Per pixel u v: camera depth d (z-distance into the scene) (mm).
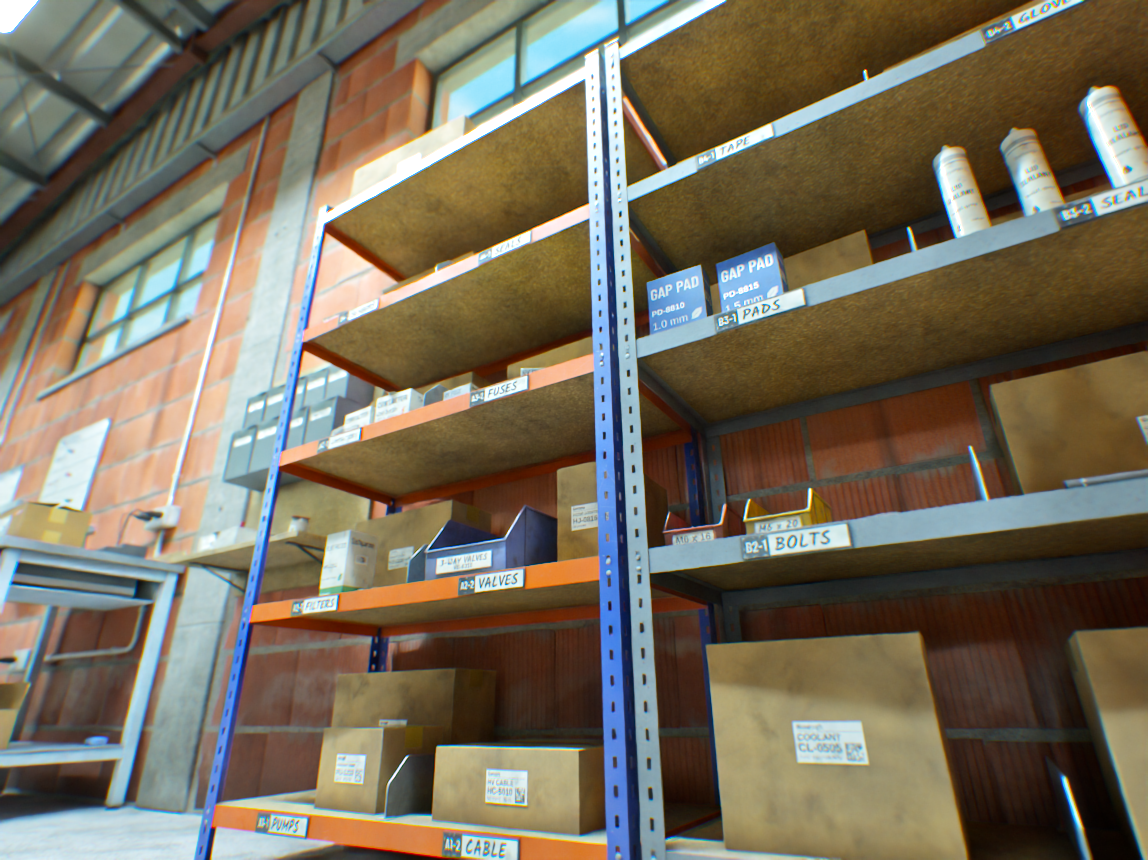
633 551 1056
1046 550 1060
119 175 5508
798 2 1435
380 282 2610
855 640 888
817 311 1113
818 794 847
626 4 2602
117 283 4697
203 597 2467
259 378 2817
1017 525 793
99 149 5572
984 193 1381
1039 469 1013
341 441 1577
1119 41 1066
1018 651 1138
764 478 1480
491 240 2152
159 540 2793
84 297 4683
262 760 2028
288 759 1967
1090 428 996
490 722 1557
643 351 1189
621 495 1133
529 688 1613
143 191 4385
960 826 766
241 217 3524
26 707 2838
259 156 3719
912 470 1322
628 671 1013
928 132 1231
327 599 1407
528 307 1751
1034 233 900
